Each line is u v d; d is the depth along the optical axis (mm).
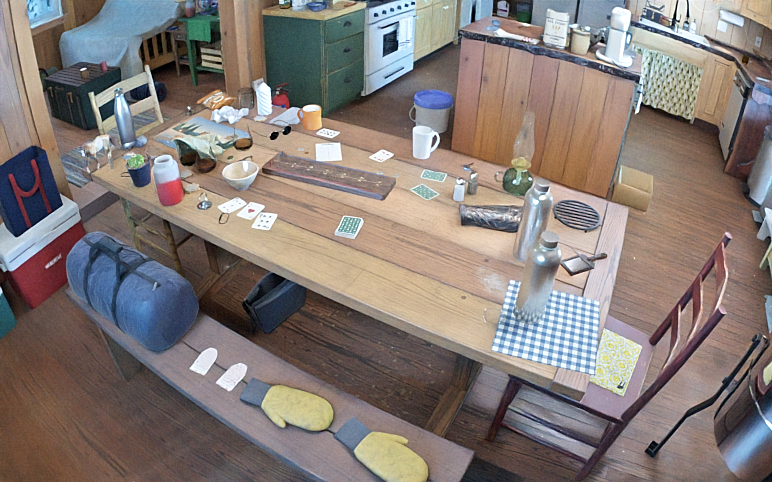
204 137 1966
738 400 1153
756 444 1021
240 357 1517
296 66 3797
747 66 3514
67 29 5201
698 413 1768
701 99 4222
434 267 1426
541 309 1215
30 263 2086
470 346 1190
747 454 1053
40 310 2173
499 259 1464
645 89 4545
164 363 1470
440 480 1195
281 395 1358
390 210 1649
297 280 1406
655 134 4147
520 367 1136
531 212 1341
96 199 3031
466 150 3564
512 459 1686
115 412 1757
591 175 3141
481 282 1378
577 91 2889
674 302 2354
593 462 1481
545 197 1317
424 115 3753
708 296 2381
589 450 1691
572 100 2940
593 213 1671
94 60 4982
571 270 1418
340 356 2095
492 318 1266
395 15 4290
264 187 1750
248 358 1516
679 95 4334
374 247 1493
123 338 1537
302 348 2122
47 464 1487
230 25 3472
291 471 1638
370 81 4286
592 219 1641
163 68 5309
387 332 2213
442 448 1278
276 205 1660
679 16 4363
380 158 1931
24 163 2123
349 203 1677
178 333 1521
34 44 4821
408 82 4773
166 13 4872
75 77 3881
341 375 2012
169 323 1468
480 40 3033
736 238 2842
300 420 1301
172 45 4893
